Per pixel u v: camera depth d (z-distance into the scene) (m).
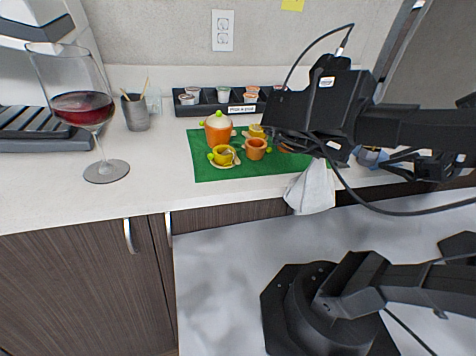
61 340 0.774
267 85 0.971
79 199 0.503
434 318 0.473
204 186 0.555
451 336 0.458
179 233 0.625
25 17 0.477
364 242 0.583
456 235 0.611
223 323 0.432
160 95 0.900
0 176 0.540
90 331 0.792
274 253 0.542
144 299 0.766
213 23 0.822
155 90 0.886
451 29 2.068
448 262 0.554
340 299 0.311
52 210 0.478
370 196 0.998
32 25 0.484
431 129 0.202
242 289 0.478
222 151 0.621
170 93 0.903
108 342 0.861
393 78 2.491
